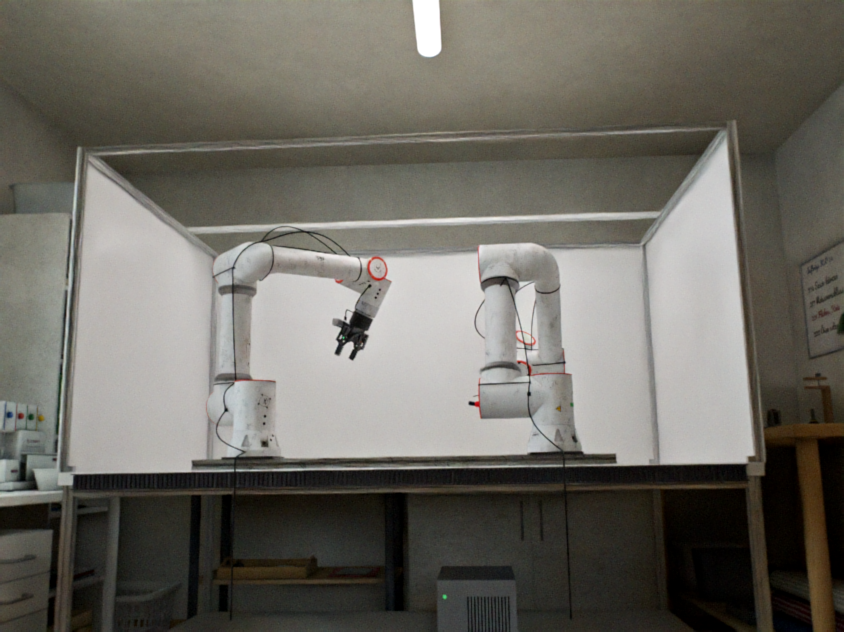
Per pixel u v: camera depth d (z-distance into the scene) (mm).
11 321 3095
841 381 3621
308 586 4039
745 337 2166
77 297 2317
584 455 2150
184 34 3067
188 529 4116
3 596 2152
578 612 3165
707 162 2537
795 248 4081
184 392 3201
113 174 2571
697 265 2681
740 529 3991
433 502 3556
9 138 3429
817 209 3822
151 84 3461
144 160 4306
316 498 4114
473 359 3458
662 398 3237
